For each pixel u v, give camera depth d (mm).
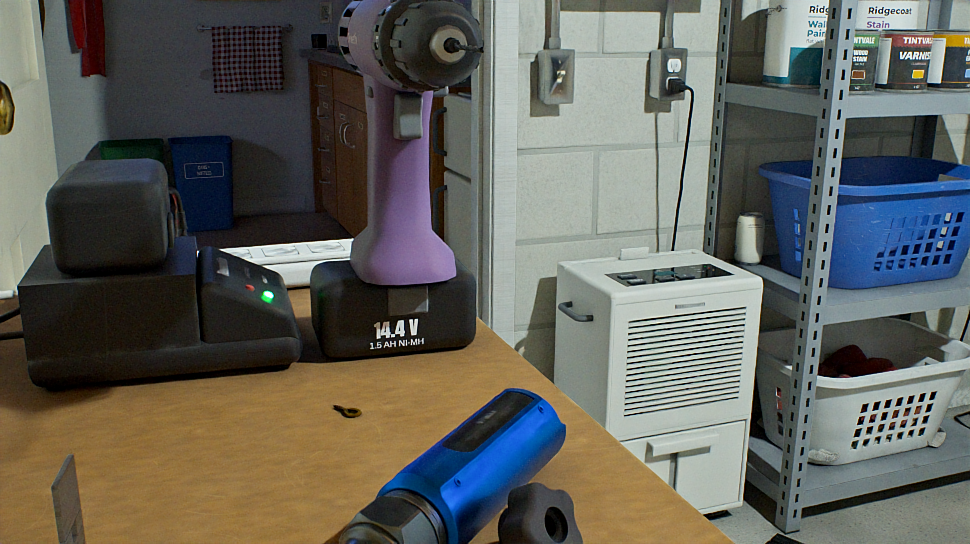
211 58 4882
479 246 2080
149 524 429
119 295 568
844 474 2099
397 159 612
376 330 628
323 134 4713
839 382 2010
